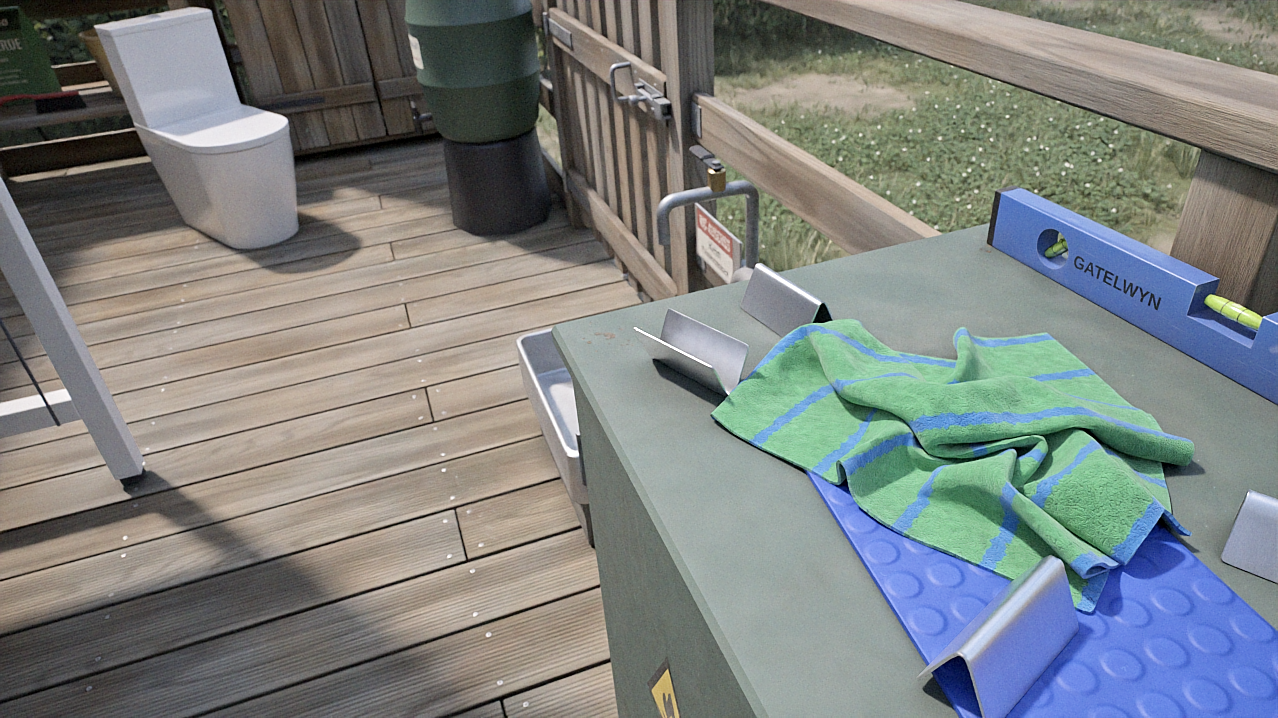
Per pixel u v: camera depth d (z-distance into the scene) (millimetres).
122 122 5683
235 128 2554
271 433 1831
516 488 1629
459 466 1695
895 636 407
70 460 1793
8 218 1400
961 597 419
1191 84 595
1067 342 614
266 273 2522
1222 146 562
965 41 770
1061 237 3398
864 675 390
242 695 1269
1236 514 450
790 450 521
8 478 1754
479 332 2145
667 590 544
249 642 1353
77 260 2690
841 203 1113
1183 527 437
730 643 410
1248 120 541
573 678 1257
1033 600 376
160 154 2655
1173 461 488
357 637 1348
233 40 5387
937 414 487
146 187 3245
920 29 826
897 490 483
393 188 3064
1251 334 558
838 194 1115
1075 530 440
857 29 926
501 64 2370
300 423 1856
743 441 540
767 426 544
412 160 3317
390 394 1932
